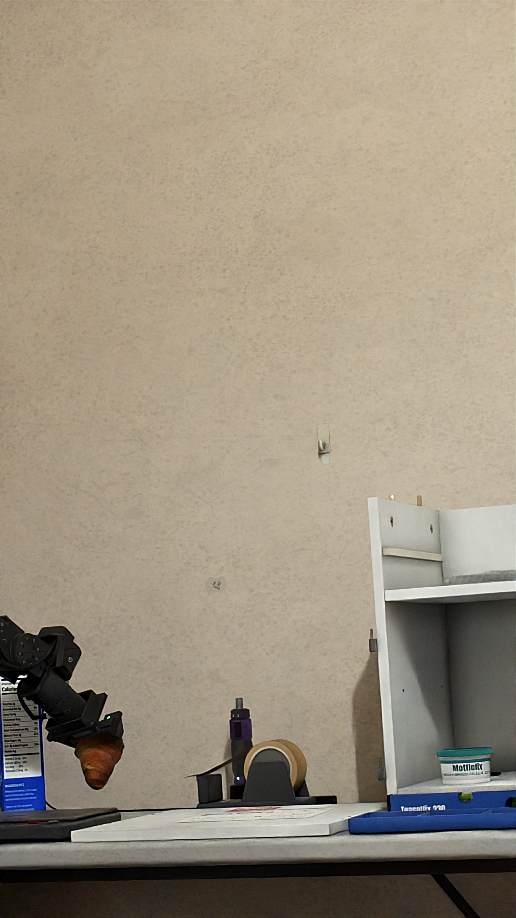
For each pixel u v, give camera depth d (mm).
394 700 2872
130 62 3545
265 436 3388
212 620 3395
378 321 3332
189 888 3368
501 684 3136
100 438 3502
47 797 3480
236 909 3334
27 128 3610
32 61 3618
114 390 3500
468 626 3165
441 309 3293
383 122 3359
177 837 2730
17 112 3620
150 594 3441
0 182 3621
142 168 3518
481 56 3306
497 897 3175
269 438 3385
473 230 3285
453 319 3284
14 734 3172
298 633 3336
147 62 3532
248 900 3328
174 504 3439
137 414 3480
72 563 3501
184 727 3397
